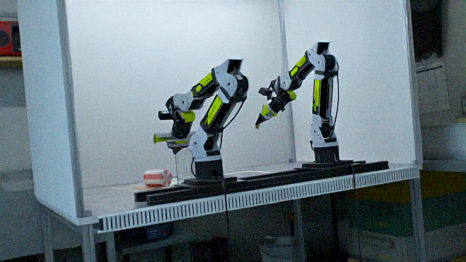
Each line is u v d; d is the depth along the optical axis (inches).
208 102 102.43
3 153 108.52
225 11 105.02
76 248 115.28
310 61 75.63
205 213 60.90
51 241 85.52
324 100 76.85
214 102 62.55
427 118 118.21
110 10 93.28
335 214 120.24
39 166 77.36
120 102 93.63
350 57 93.66
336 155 75.03
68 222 63.04
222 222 133.73
